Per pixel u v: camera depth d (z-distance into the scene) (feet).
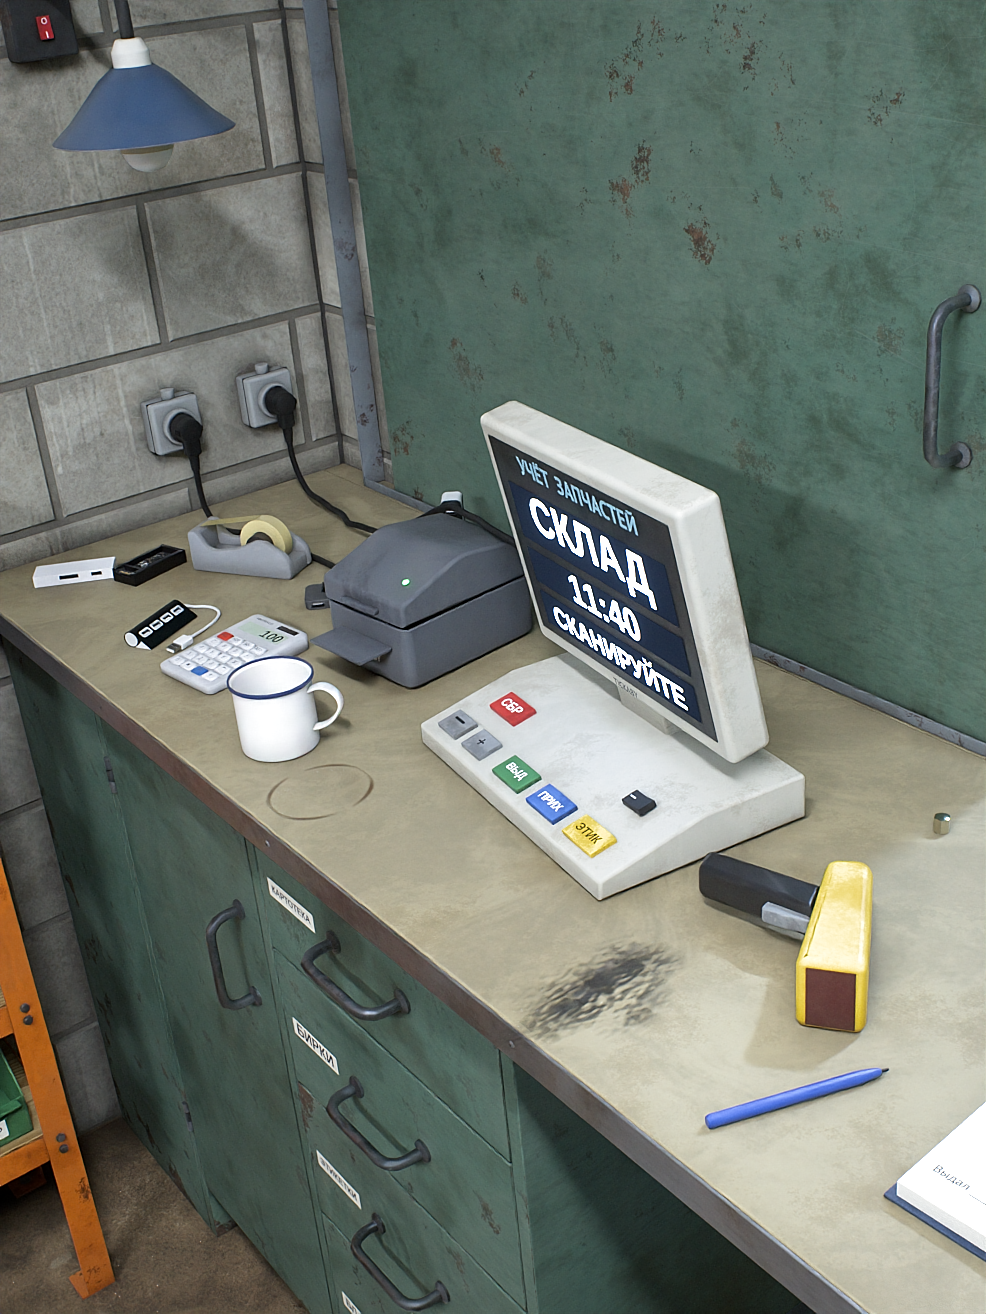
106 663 5.953
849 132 4.469
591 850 4.364
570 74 5.341
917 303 4.477
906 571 4.857
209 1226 7.515
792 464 5.105
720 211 4.985
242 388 7.273
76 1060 7.980
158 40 6.574
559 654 5.701
